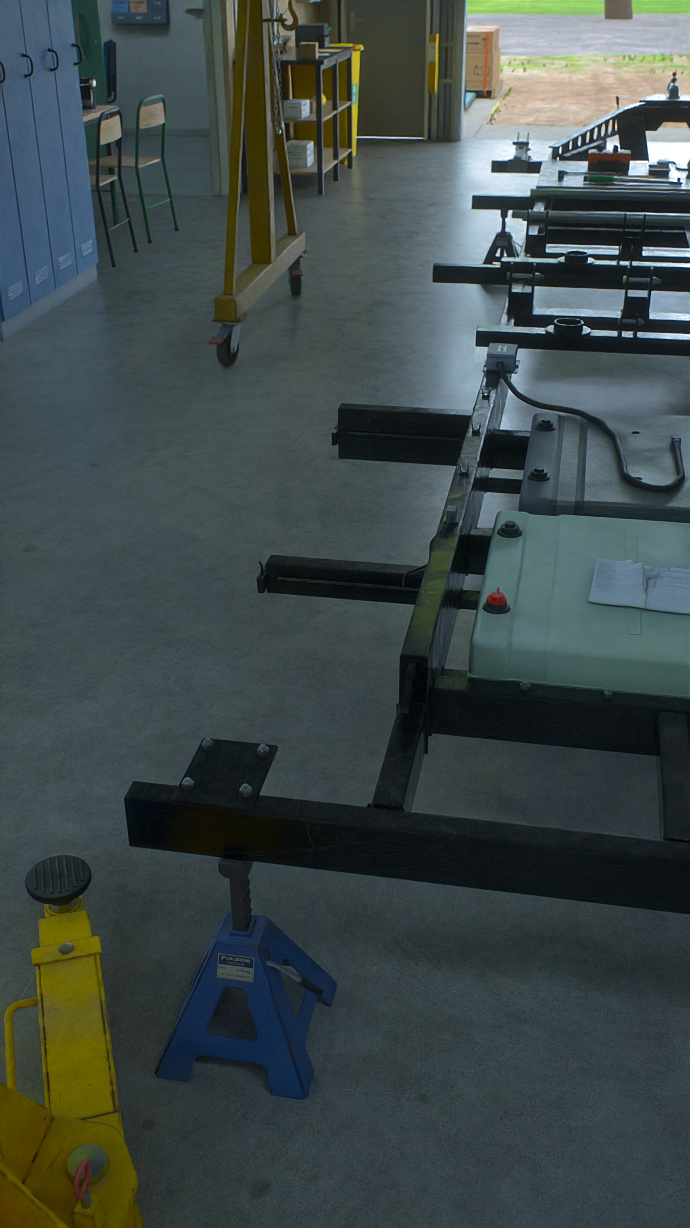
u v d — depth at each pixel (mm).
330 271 7000
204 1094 2018
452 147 11088
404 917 2378
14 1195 1559
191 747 2885
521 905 2404
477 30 14252
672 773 1950
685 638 2179
